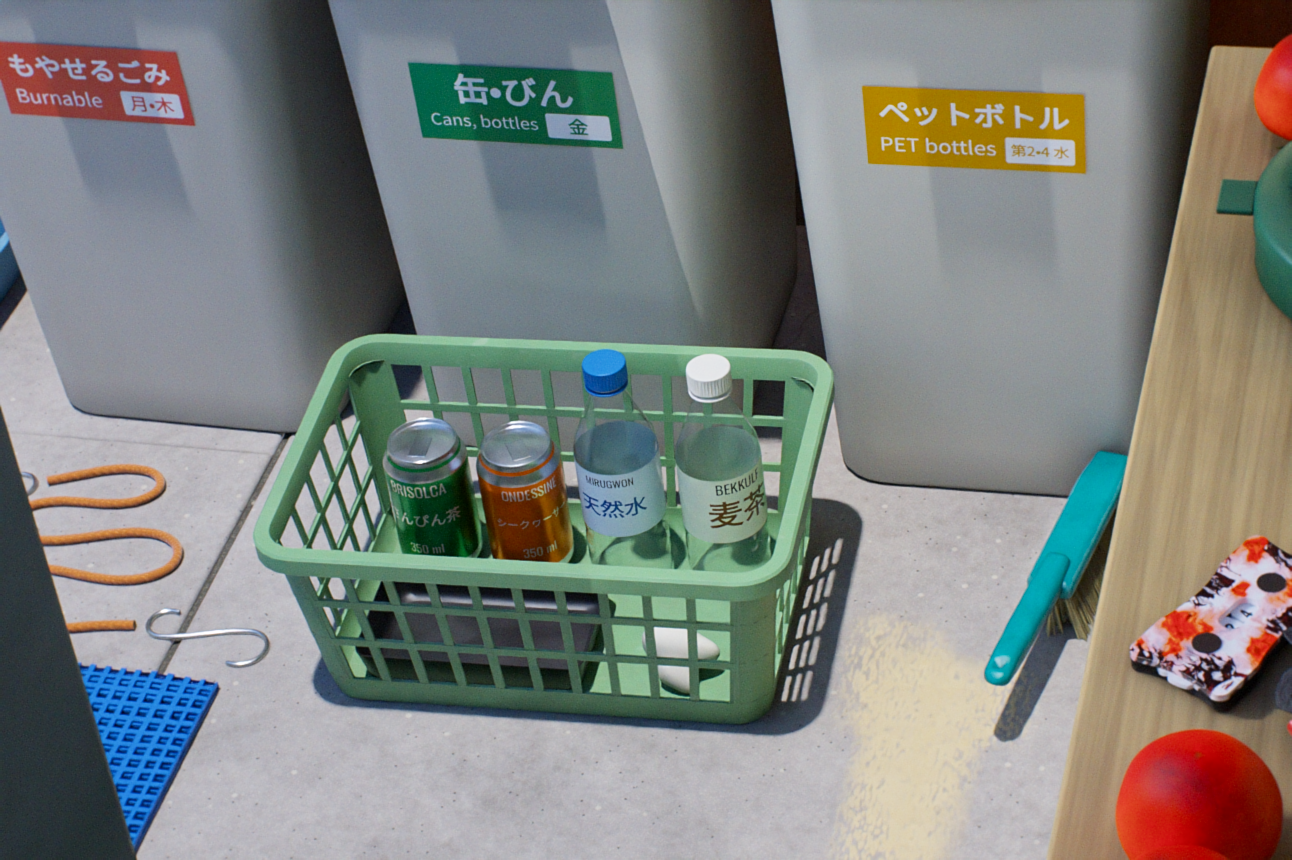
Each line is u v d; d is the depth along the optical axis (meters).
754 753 2.223
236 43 2.312
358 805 2.224
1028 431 2.369
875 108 2.195
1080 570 2.257
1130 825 1.037
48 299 2.546
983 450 2.394
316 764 2.262
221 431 2.593
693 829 2.169
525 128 2.290
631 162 2.288
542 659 2.317
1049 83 2.147
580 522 2.436
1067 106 2.155
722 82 2.290
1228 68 1.452
